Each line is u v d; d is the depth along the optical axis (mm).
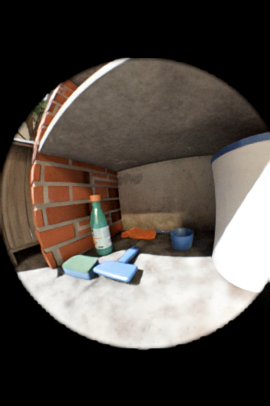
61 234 232
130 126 178
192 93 86
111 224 475
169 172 436
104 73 51
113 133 194
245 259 94
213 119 138
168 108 127
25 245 173
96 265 209
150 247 335
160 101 111
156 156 374
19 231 162
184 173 411
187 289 134
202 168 376
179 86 77
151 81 72
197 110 123
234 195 121
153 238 403
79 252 280
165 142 263
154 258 264
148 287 156
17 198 165
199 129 185
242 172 100
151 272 204
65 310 76
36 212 165
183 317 79
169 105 120
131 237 429
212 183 366
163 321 79
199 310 83
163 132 210
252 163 81
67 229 255
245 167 93
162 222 473
